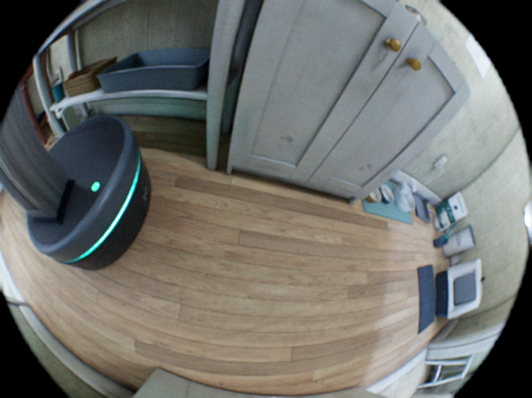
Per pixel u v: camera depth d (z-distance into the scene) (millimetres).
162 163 637
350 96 324
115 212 321
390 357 434
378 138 419
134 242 473
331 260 622
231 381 336
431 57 129
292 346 439
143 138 673
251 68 301
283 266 570
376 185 604
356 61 244
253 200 662
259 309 483
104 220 287
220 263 525
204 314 436
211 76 333
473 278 370
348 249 664
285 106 393
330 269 603
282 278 549
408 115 315
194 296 455
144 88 356
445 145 608
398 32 127
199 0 254
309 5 150
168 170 630
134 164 380
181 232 537
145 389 154
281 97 371
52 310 186
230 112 688
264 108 405
